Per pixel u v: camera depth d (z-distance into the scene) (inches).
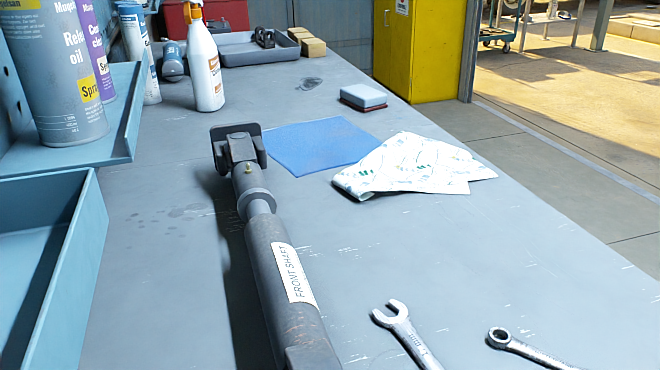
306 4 162.18
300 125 40.36
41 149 17.87
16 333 9.64
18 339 9.49
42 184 12.57
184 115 43.58
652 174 104.80
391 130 38.84
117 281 22.83
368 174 31.06
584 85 163.25
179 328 19.98
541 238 24.90
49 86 16.89
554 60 194.10
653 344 18.47
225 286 22.27
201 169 33.45
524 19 199.58
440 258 23.66
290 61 60.51
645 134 124.43
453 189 29.68
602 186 100.41
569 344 18.60
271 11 159.85
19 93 20.27
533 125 132.32
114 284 22.64
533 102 149.32
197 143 37.64
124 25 43.11
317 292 21.71
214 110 44.13
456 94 153.67
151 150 36.68
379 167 31.71
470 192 29.42
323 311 20.61
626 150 116.13
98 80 21.96
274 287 18.15
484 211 27.42
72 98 17.40
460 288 21.66
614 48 209.26
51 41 16.34
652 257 78.81
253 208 24.08
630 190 98.57
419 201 28.64
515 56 201.91
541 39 228.85
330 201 28.96
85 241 10.83
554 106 145.49
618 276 22.06
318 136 38.09
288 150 35.82
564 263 23.02
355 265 23.37
